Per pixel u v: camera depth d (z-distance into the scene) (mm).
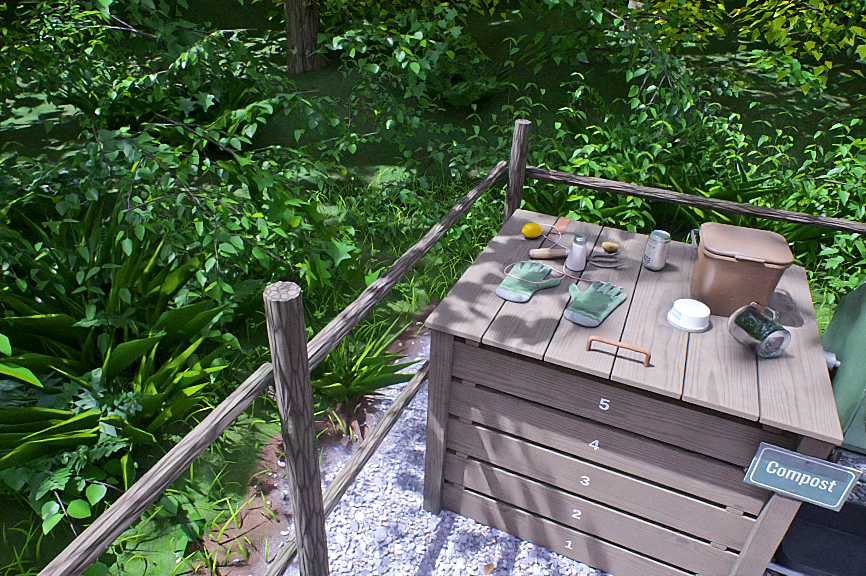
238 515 1920
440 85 5213
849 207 3236
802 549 1887
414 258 1567
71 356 2232
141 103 3956
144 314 2342
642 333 1532
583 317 1560
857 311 1549
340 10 6291
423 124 4313
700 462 1472
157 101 3920
